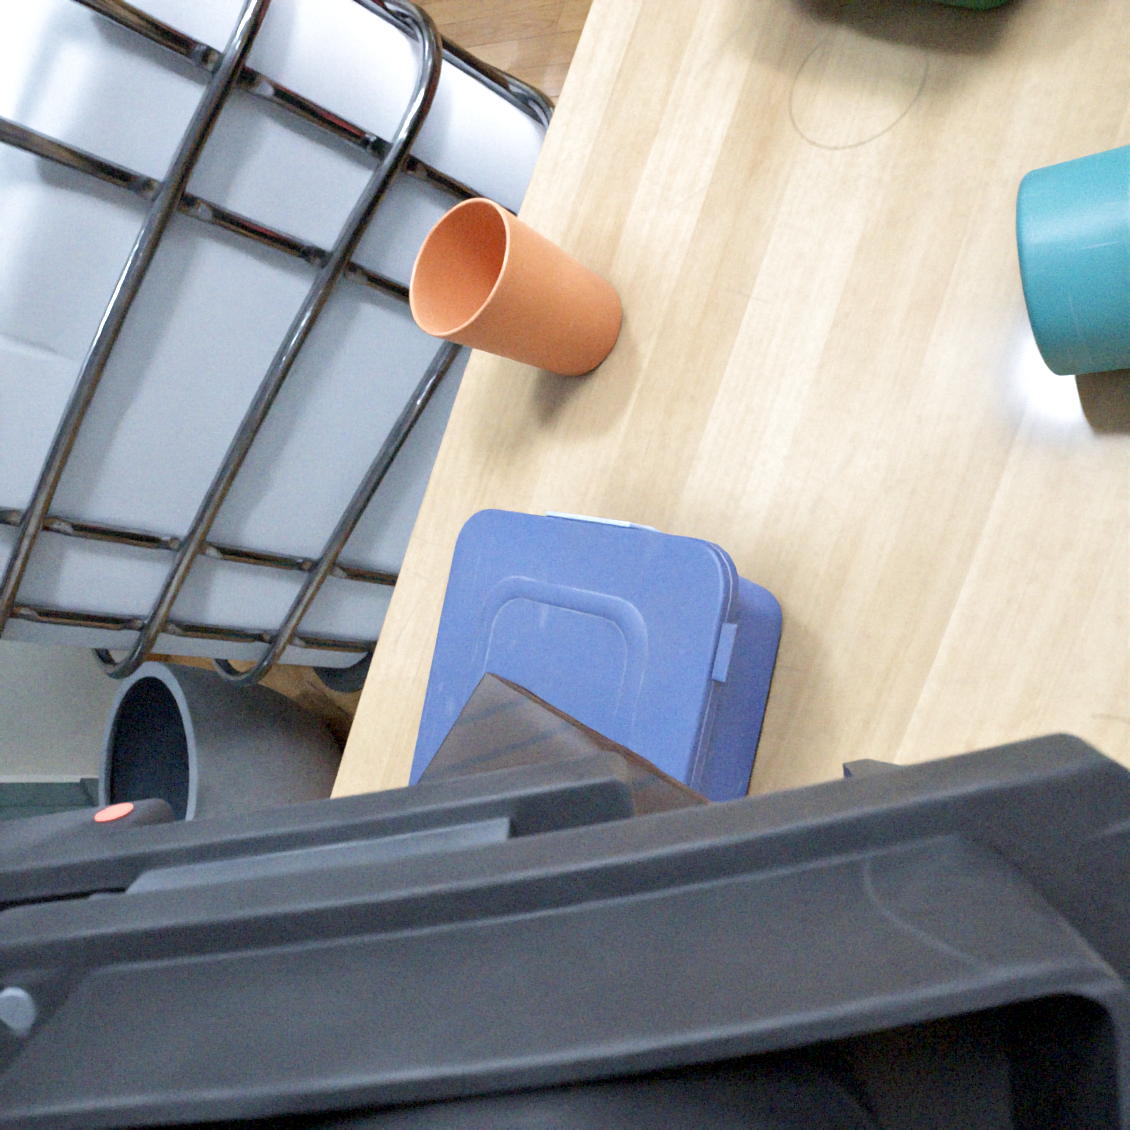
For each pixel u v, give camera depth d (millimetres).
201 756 1694
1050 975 52
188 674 1825
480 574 421
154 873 91
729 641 331
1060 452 324
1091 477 315
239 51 806
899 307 376
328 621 1445
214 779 1702
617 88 508
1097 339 273
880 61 394
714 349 439
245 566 1280
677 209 466
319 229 1010
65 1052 63
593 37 528
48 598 1131
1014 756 72
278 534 1275
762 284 425
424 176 1011
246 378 1087
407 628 570
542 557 396
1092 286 262
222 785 1713
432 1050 57
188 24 798
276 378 1070
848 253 395
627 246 487
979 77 360
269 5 804
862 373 384
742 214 438
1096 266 259
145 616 1231
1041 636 321
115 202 869
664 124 480
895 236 380
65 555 1105
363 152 976
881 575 368
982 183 355
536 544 399
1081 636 311
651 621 352
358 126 938
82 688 2658
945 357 359
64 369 953
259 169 927
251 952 74
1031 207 272
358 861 85
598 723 363
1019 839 69
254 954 73
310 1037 61
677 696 339
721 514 425
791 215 418
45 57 769
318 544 1328
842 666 374
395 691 570
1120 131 319
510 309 423
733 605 337
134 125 830
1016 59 350
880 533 370
